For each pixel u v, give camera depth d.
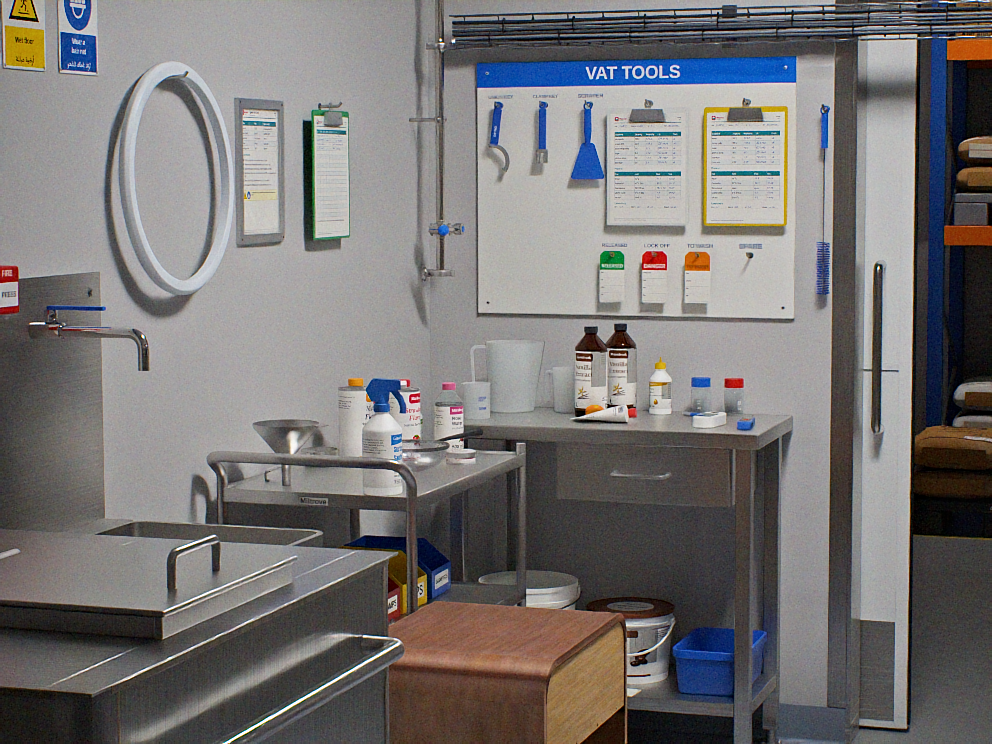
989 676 6.570
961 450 9.050
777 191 5.676
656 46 5.788
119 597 2.502
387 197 5.740
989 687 6.431
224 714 2.478
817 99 5.660
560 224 5.908
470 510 6.083
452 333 6.053
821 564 5.767
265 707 2.585
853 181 5.642
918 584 8.036
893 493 5.863
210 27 4.715
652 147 5.776
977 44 9.746
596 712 4.160
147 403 4.484
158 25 4.486
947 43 9.789
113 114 4.315
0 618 2.502
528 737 3.841
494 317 6.008
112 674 2.267
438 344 6.070
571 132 5.875
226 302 4.828
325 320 5.364
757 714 5.858
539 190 5.919
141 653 2.366
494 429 5.548
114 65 4.313
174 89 4.562
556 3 5.868
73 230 4.177
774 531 5.725
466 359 6.046
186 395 4.653
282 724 2.471
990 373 10.738
